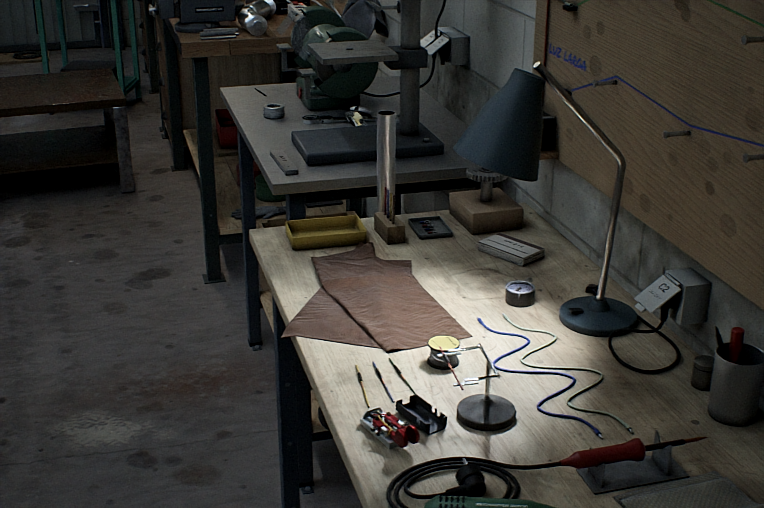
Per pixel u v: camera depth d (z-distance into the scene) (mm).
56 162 4680
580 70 2059
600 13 1952
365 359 1766
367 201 3950
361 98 3044
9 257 4110
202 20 3669
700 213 1694
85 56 7364
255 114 2887
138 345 3448
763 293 1549
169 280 3917
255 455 2871
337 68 2790
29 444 2912
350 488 2734
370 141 2559
